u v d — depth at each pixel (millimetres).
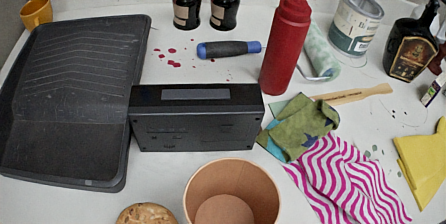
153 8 617
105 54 451
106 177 358
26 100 393
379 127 453
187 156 395
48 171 349
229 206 342
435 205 351
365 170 382
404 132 449
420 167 383
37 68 427
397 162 406
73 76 424
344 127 447
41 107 394
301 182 379
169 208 345
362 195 329
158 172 376
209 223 326
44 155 364
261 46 517
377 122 459
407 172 386
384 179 384
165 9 616
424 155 402
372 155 415
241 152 406
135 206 315
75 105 400
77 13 601
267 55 423
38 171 345
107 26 485
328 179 349
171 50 527
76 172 356
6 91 371
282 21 358
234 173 307
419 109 491
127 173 369
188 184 263
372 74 541
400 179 386
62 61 438
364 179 375
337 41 561
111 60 444
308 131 412
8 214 292
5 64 481
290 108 444
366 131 445
